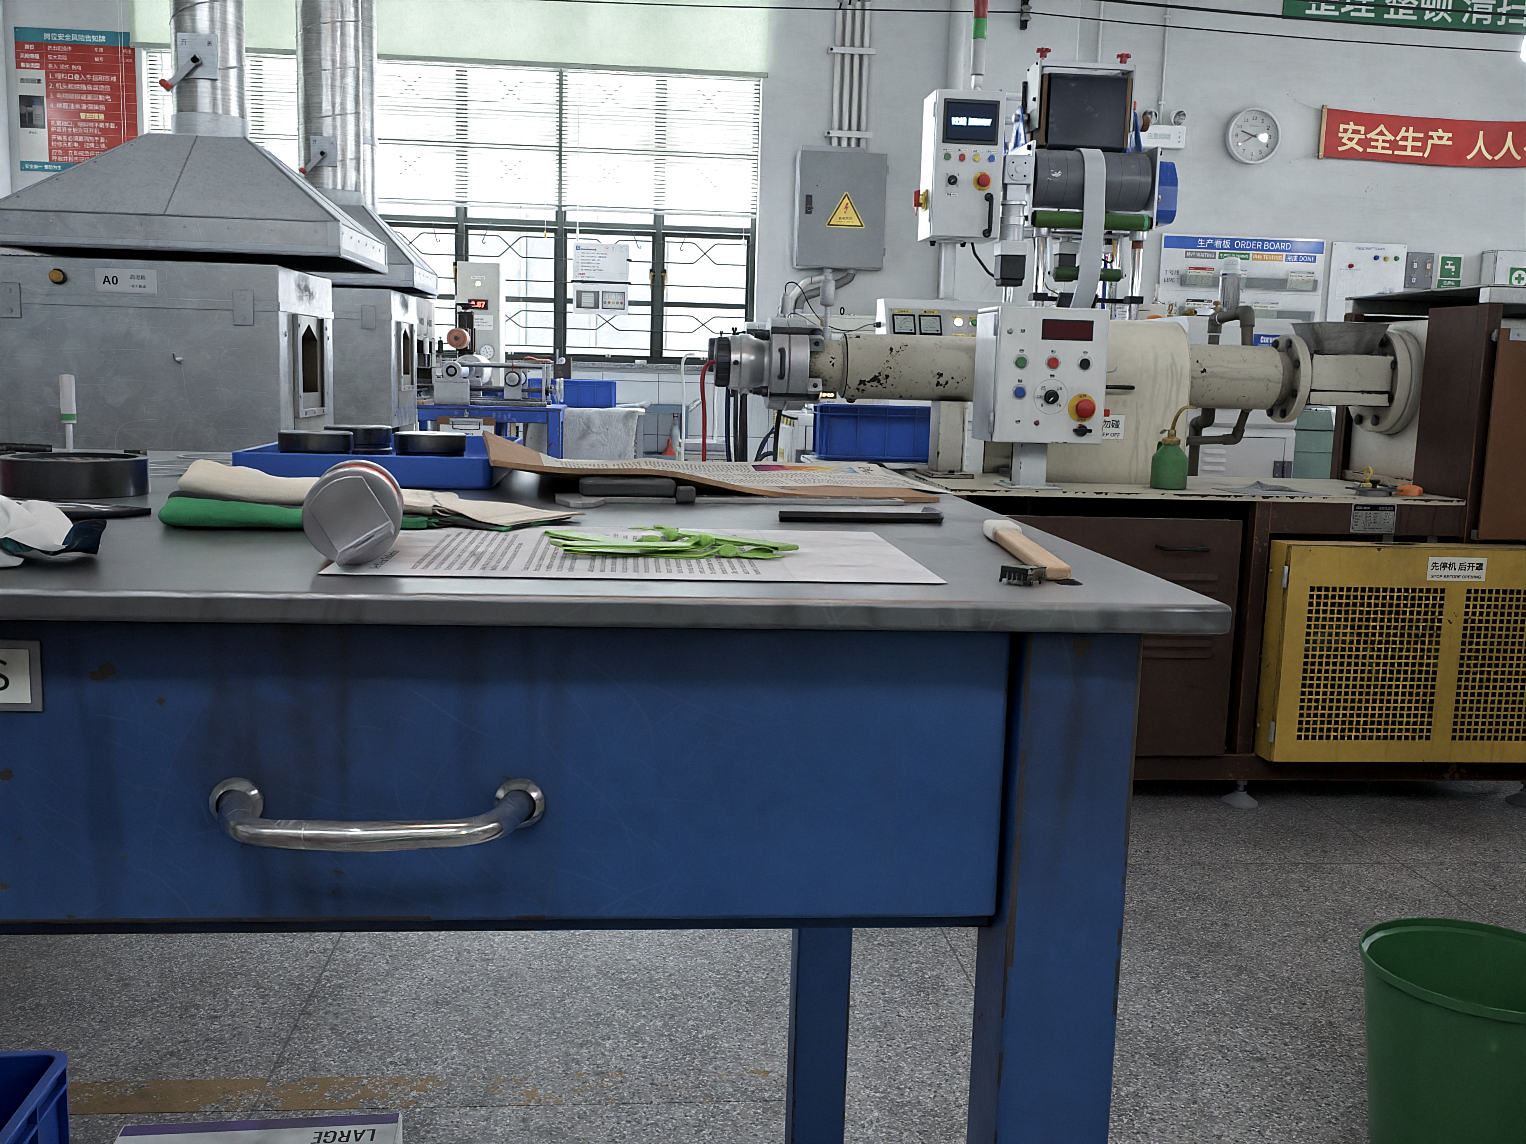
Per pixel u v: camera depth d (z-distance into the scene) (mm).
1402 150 7789
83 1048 1886
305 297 3082
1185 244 7759
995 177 4355
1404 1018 1629
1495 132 7825
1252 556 2996
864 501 904
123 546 614
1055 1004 585
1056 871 577
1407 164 7821
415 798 555
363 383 4339
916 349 3177
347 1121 1220
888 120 7533
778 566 604
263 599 507
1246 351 3265
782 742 565
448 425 5490
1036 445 2977
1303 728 2971
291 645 542
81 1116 1718
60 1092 1178
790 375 3121
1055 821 573
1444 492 3109
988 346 2922
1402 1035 1635
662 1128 1729
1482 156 7833
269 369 2866
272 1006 2024
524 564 588
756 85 7551
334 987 2090
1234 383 3243
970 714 571
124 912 551
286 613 508
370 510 568
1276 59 7670
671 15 7325
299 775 550
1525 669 2997
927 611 530
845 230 7420
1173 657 2977
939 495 994
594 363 7557
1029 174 4376
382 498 571
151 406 2856
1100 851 577
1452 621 2966
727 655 558
